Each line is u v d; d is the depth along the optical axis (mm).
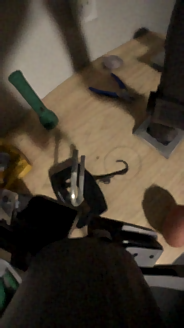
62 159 330
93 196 273
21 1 200
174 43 92
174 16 79
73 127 353
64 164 325
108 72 400
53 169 326
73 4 245
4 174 322
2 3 189
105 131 334
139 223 258
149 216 259
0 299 224
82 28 311
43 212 84
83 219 262
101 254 51
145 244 78
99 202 267
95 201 269
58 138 350
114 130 331
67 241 60
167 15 491
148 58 401
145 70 381
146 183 281
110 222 107
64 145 341
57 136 353
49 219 85
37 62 314
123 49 438
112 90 372
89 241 60
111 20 342
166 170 281
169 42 94
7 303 224
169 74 127
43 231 72
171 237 195
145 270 78
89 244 57
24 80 229
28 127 382
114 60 373
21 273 238
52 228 85
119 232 88
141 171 290
